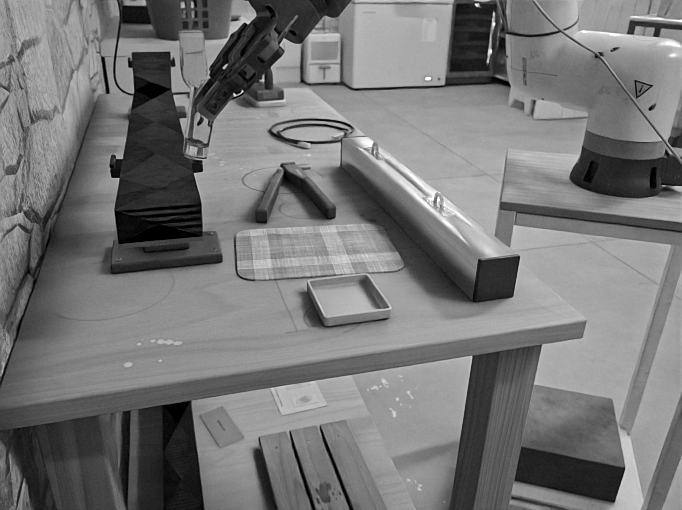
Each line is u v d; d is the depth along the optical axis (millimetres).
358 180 1092
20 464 611
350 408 1505
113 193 1021
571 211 984
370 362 632
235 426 1438
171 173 691
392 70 5947
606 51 998
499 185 3522
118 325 660
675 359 2001
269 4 609
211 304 704
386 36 5784
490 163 3903
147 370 590
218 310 693
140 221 579
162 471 1308
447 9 5834
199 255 787
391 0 5646
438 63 6047
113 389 563
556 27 957
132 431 1415
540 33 1042
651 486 1183
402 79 6016
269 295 726
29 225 757
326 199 952
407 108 5294
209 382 587
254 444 1387
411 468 1545
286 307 702
